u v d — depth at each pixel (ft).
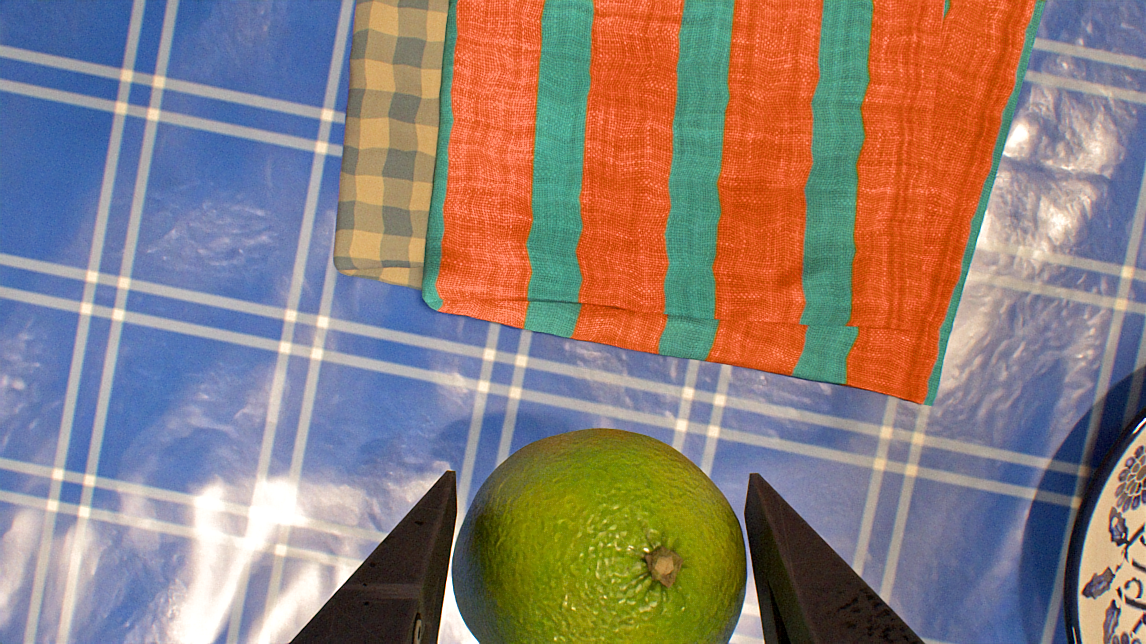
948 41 1.224
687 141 1.213
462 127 1.192
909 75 1.216
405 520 0.778
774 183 1.214
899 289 1.224
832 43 1.207
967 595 1.264
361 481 1.263
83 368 1.259
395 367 1.256
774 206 1.216
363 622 0.706
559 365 1.255
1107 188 1.241
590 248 1.206
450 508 0.811
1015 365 1.251
